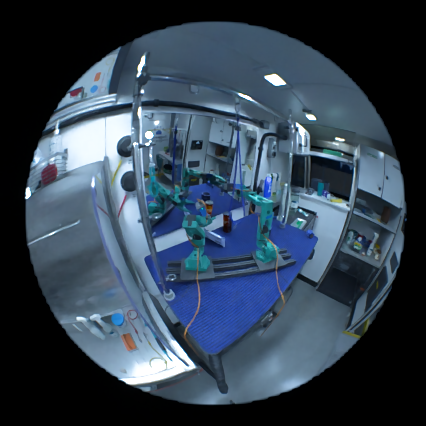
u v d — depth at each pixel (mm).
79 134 275
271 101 731
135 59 199
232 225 973
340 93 274
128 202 548
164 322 471
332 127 857
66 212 330
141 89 198
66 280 336
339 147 1313
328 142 1375
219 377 267
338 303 1007
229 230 880
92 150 349
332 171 8882
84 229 406
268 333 969
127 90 315
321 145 1551
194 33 130
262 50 210
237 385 453
